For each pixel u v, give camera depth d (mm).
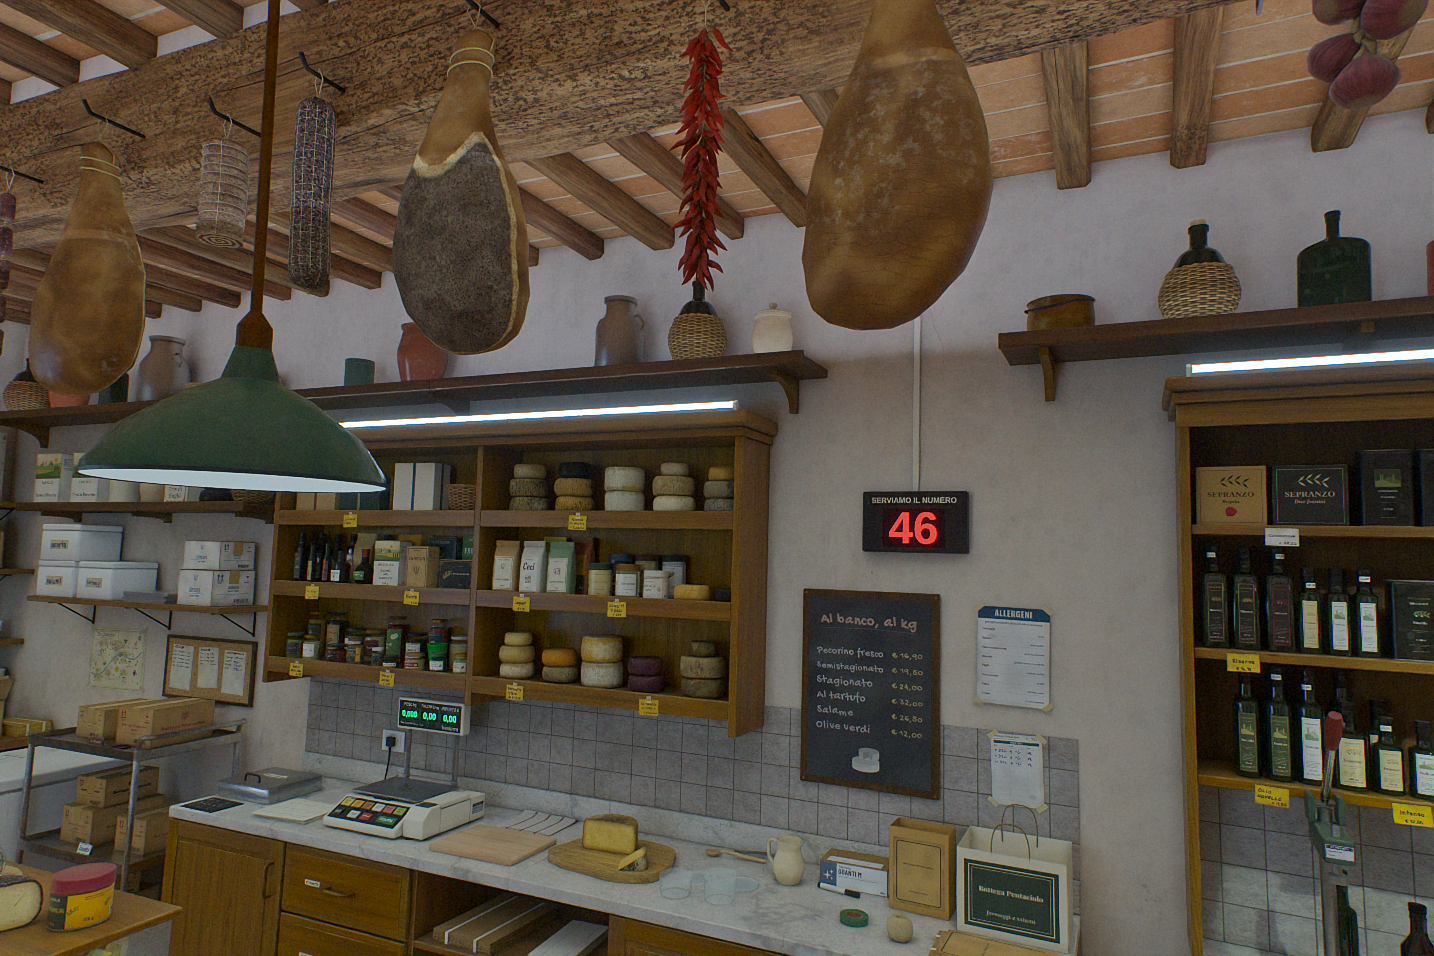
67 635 4756
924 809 2784
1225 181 2589
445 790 3278
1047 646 2670
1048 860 2543
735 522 2884
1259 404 2229
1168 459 2586
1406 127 2420
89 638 4676
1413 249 2388
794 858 2713
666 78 1636
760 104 2439
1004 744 2698
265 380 1123
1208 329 2330
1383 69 1016
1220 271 2387
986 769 2716
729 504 2988
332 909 3018
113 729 3951
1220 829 2446
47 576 4469
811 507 3040
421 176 1584
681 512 2972
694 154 1417
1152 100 2381
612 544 3356
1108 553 2631
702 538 3195
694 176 1417
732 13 1527
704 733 3128
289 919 3101
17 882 1396
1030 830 2650
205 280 4228
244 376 1112
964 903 2421
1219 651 2279
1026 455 2753
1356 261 2286
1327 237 2348
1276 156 2541
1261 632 2444
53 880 1398
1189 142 2480
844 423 3015
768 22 1519
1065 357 2665
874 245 1209
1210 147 2614
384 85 1841
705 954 2429
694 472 3232
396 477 3628
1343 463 2399
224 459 980
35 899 1411
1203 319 2338
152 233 3407
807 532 3038
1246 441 2498
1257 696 2363
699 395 3265
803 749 2954
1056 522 2699
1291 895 2368
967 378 2851
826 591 2968
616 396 3421
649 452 3321
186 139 2138
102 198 2066
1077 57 2064
